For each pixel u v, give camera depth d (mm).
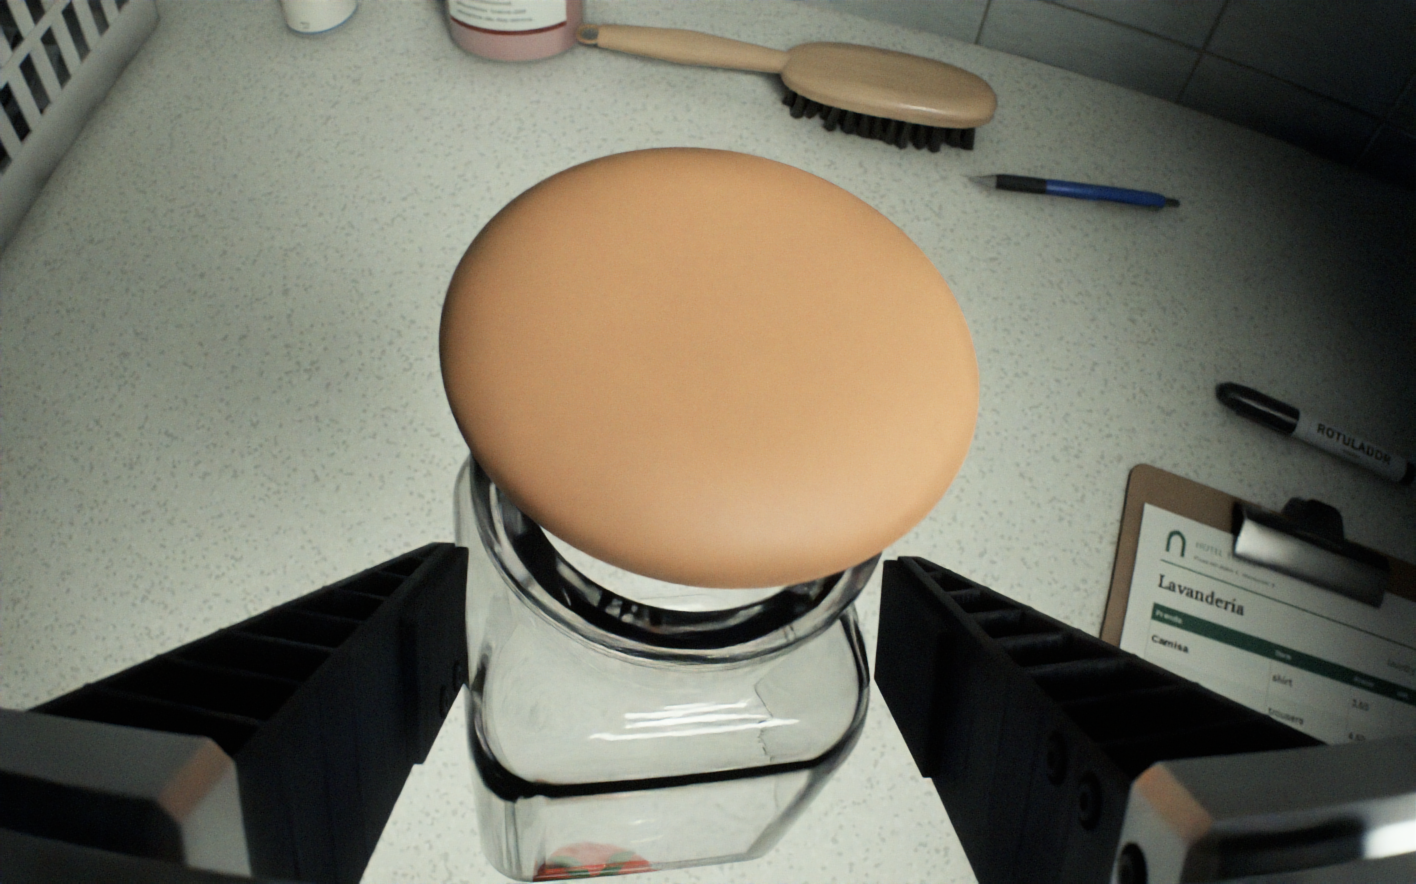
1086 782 73
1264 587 502
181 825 54
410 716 114
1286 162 652
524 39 625
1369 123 643
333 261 571
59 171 599
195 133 614
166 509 499
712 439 94
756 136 625
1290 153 657
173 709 76
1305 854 53
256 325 550
